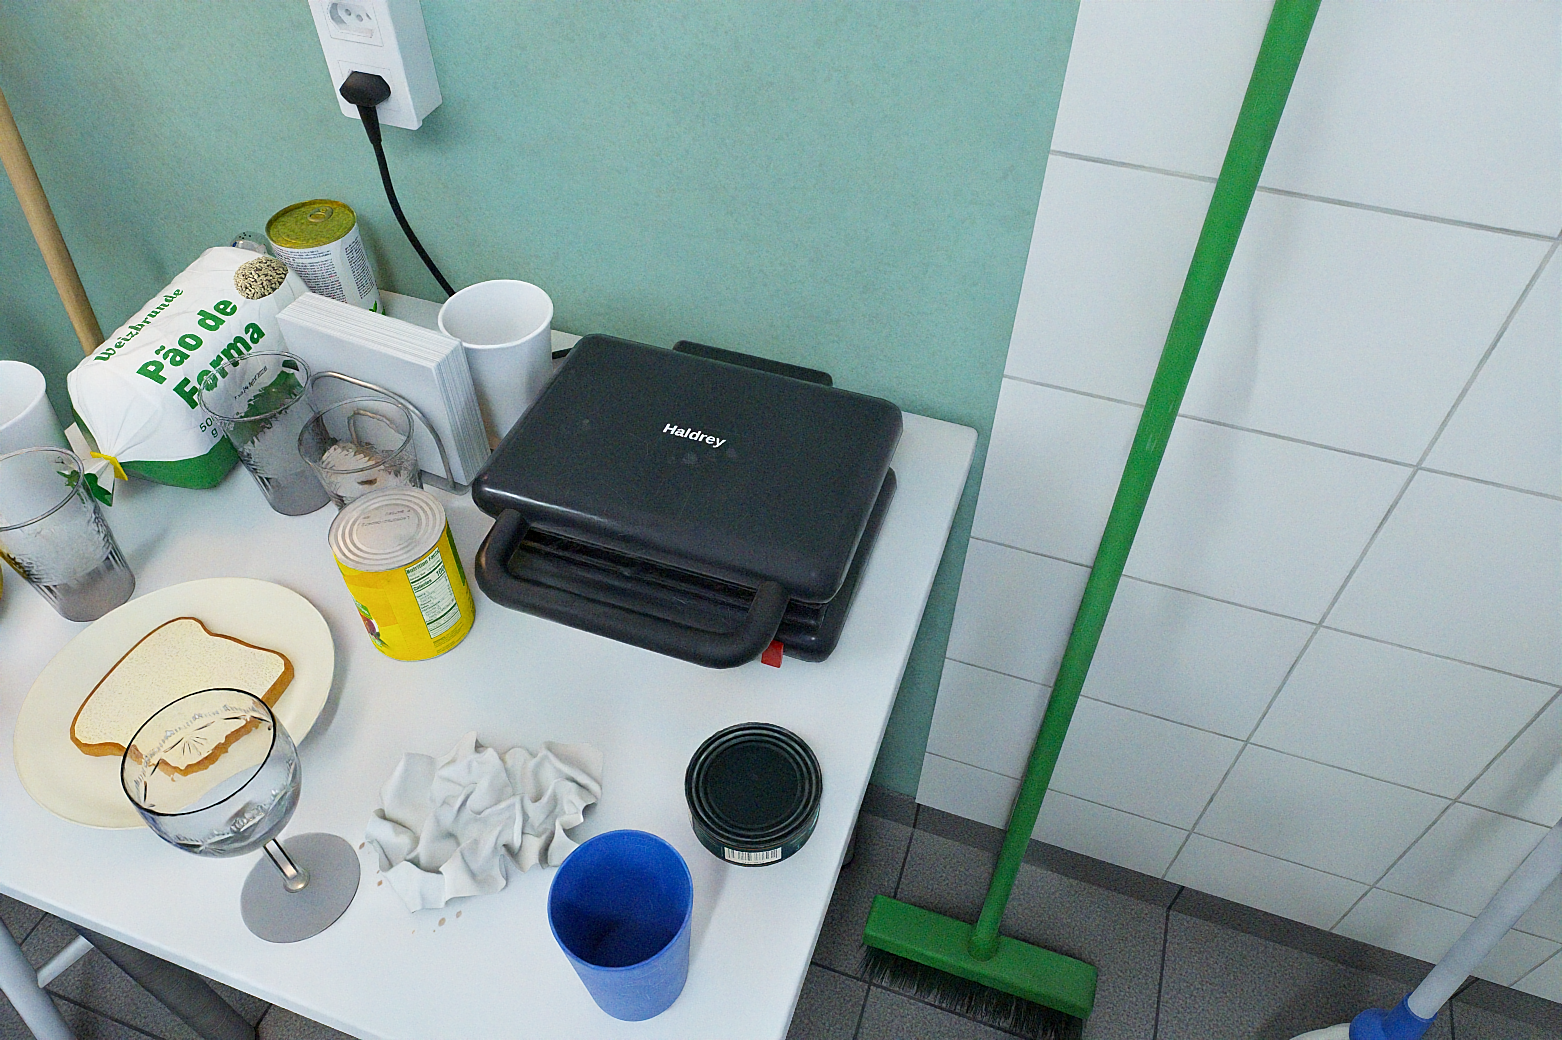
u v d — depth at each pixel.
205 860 0.664
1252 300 0.774
